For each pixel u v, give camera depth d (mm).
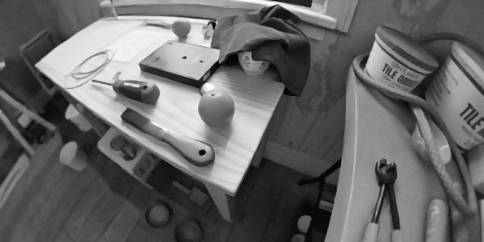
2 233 538
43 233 654
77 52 426
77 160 908
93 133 1164
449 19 192
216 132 237
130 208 848
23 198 763
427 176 176
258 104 267
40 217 714
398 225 135
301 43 297
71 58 405
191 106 266
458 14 169
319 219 562
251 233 789
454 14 176
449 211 135
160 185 944
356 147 217
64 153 910
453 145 183
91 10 746
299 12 376
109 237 732
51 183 881
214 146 223
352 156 216
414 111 214
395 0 254
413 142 216
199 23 464
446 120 201
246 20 347
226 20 395
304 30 426
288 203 878
